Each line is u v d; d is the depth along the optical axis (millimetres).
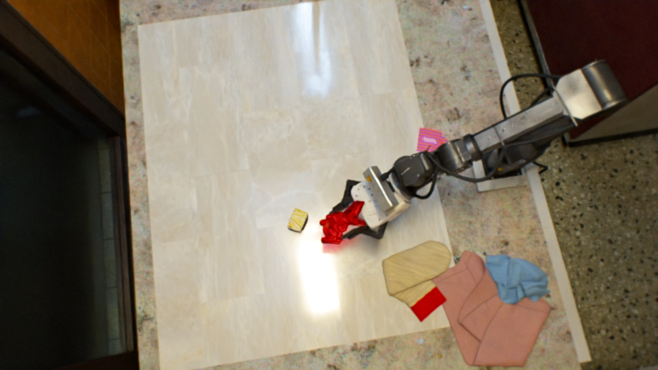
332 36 1290
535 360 1082
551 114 803
